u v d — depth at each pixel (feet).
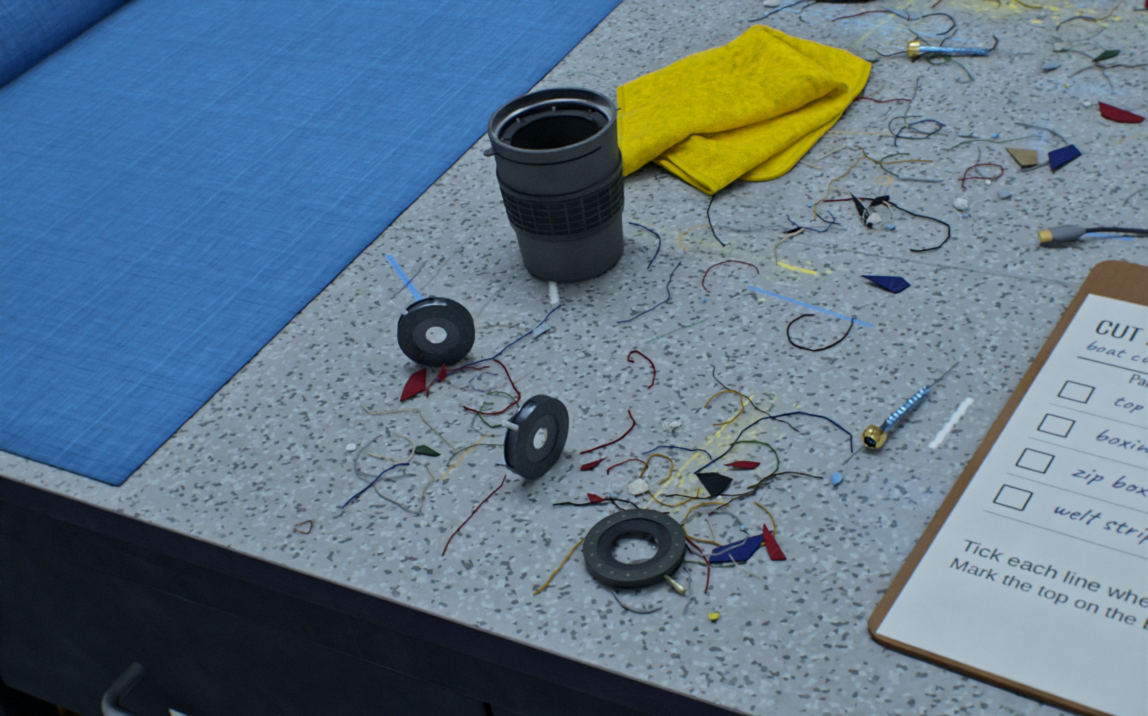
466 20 4.272
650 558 2.646
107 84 4.255
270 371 3.178
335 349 3.207
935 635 2.425
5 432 3.123
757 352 3.031
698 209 3.435
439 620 2.608
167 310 3.381
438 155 3.740
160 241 3.599
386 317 3.271
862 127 3.610
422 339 3.083
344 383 3.117
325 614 2.803
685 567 2.615
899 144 3.536
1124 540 2.527
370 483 2.870
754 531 2.664
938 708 2.337
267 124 3.962
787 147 3.558
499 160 3.154
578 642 2.523
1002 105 3.608
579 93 3.252
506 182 3.181
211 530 2.835
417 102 3.953
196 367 3.210
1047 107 3.578
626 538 2.689
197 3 4.587
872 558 2.584
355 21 4.352
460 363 3.120
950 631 2.428
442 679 2.747
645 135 3.552
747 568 2.601
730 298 3.174
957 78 3.725
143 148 3.946
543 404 2.774
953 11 3.981
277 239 3.544
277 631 2.946
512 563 2.677
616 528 2.681
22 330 3.391
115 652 3.314
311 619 2.835
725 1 4.179
